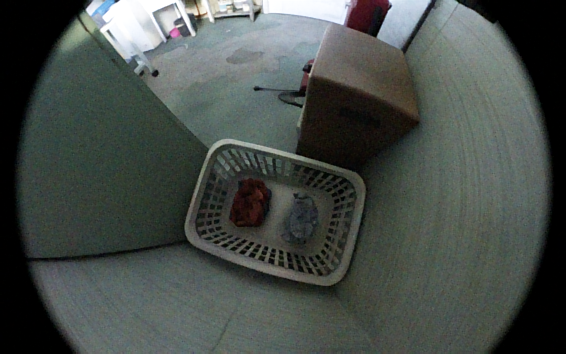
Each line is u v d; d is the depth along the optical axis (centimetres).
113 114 17.9
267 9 112.6
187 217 50.4
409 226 28.6
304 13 112.0
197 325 19.2
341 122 37.4
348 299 40.9
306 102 34.8
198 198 54.1
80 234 13.4
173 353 10.5
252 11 99.9
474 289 7.8
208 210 61.5
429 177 25.6
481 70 8.2
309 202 63.1
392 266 29.2
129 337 8.2
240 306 31.2
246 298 36.0
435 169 24.0
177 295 25.1
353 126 37.1
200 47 104.6
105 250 20.2
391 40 46.0
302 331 26.4
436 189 22.9
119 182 24.1
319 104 33.7
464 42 9.2
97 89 11.8
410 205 30.3
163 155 37.4
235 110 87.7
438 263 17.0
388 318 21.7
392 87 26.5
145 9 56.8
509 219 5.7
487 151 10.8
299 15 117.6
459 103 16.5
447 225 17.9
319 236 74.0
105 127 17.0
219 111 87.8
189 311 22.0
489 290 5.2
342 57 27.9
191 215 51.4
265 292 42.9
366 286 35.5
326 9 100.0
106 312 8.8
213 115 87.3
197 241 49.9
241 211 61.1
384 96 25.8
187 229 49.7
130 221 28.9
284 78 93.0
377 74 27.2
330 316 34.8
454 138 18.8
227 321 23.9
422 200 26.5
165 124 34.3
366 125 34.7
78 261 11.7
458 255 13.4
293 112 87.3
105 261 19.0
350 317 34.1
